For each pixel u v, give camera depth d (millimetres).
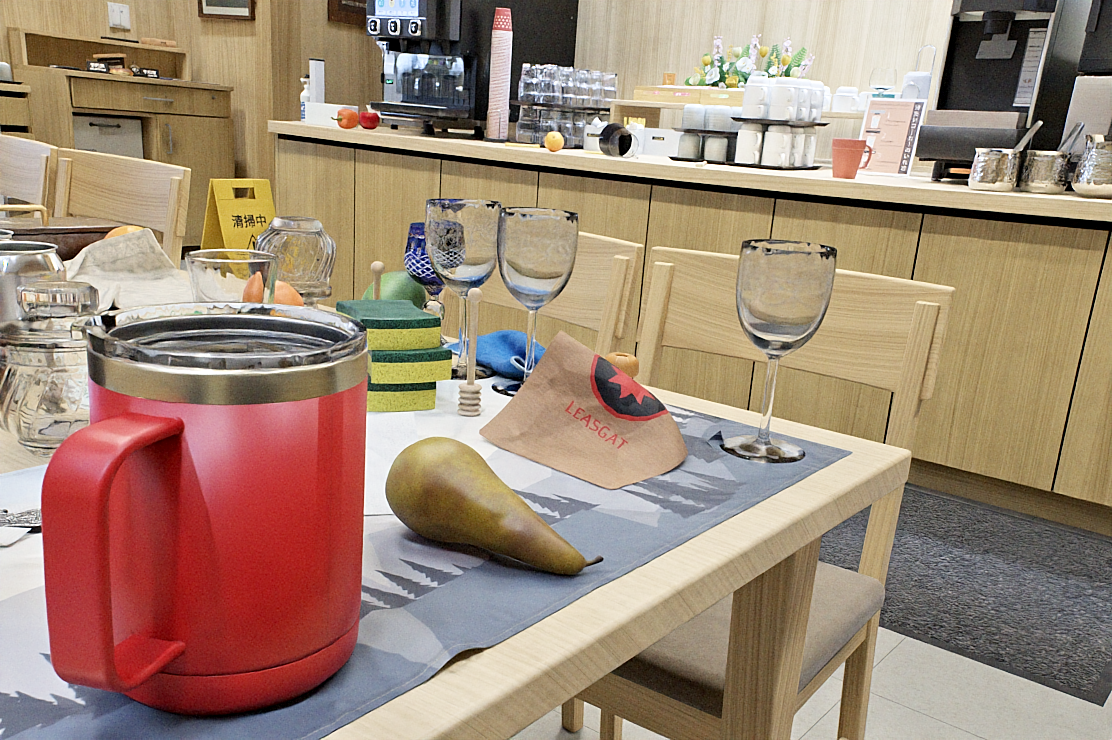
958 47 3095
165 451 413
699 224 3244
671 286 1509
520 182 3641
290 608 444
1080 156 2882
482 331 3868
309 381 423
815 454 865
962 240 2787
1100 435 2675
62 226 1387
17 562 582
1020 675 2017
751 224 3139
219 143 5909
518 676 498
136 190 2320
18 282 866
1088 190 2659
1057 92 3097
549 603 570
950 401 2875
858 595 1269
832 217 2986
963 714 1868
